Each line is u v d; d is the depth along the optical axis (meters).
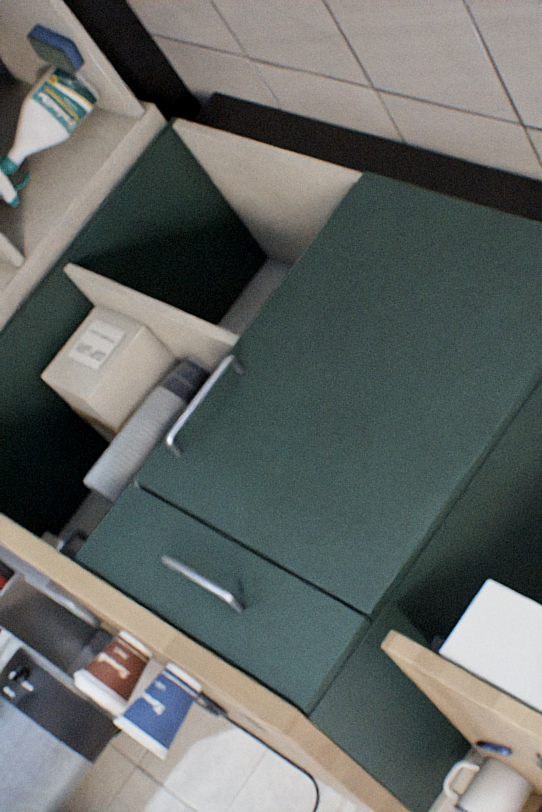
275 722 1.867
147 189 2.708
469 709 1.835
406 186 2.304
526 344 2.027
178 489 2.176
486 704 1.749
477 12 1.979
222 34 2.538
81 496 2.843
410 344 2.123
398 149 2.449
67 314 2.673
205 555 2.084
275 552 2.030
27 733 2.337
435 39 2.107
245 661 1.954
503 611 1.814
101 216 2.654
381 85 2.329
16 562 2.266
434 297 2.151
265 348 2.253
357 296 2.223
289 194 2.621
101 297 2.625
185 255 2.827
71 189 2.697
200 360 2.556
